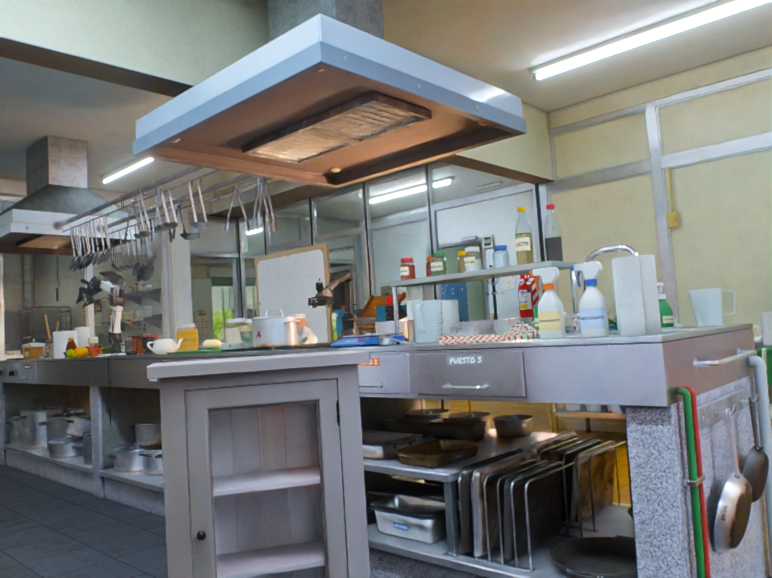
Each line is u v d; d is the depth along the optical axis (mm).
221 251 8822
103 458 4074
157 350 3603
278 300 7453
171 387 1727
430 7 3726
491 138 3398
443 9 3759
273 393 1801
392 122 3111
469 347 2076
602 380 1770
